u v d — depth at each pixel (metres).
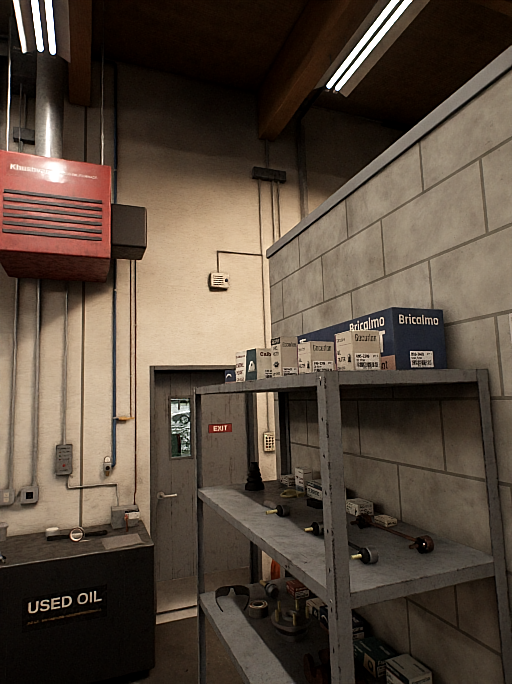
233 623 1.677
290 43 3.873
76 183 3.118
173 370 4.050
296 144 4.729
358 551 1.128
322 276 1.873
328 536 0.907
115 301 3.843
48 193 3.044
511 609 1.032
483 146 1.120
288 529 1.332
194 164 4.285
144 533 3.312
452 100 1.203
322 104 4.850
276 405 2.306
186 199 4.213
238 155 4.466
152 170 4.128
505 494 1.050
